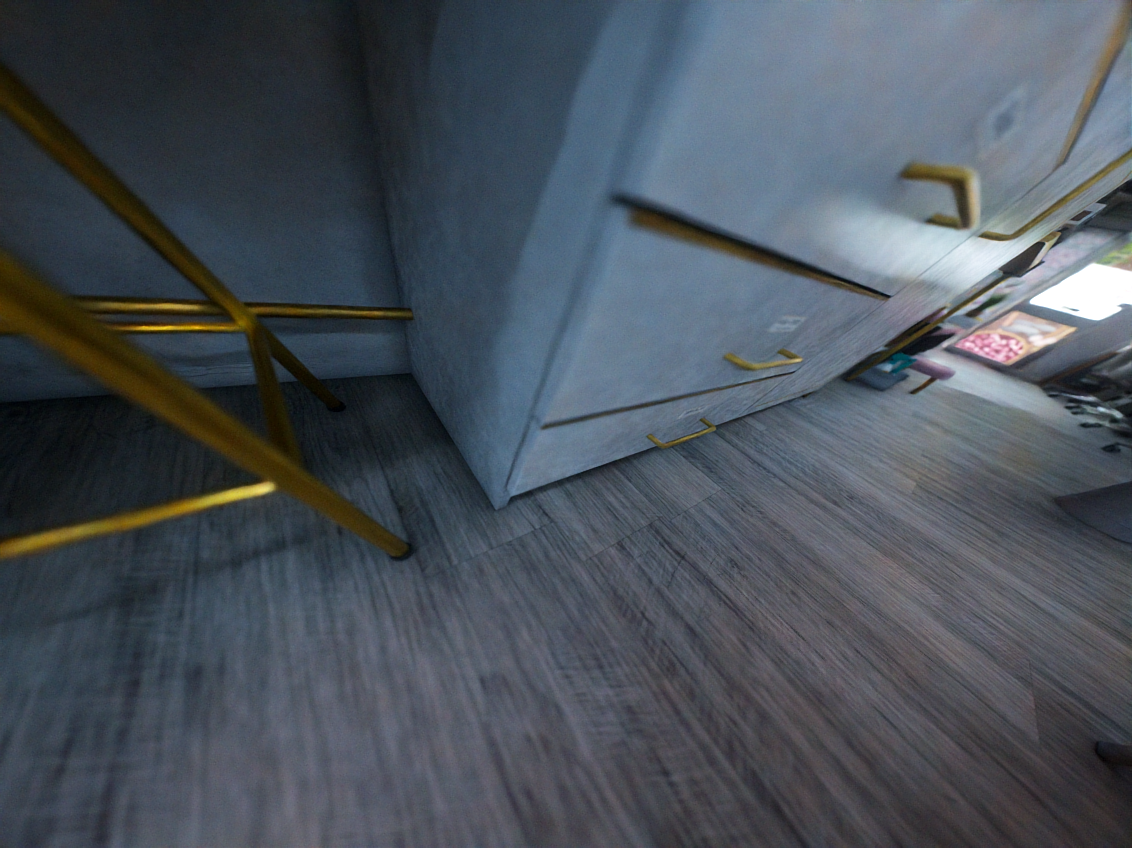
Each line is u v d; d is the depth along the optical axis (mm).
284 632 294
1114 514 929
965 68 148
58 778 208
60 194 295
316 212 391
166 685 251
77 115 267
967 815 316
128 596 286
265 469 188
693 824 264
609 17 107
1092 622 604
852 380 1689
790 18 96
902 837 291
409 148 286
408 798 237
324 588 329
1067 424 2334
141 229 234
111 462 375
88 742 221
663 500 568
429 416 586
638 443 469
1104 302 3906
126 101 272
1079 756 392
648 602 408
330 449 471
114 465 373
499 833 235
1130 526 910
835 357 680
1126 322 3746
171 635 273
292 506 389
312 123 331
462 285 288
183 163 313
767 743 321
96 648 257
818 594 489
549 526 462
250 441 175
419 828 228
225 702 251
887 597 521
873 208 217
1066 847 316
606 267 146
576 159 137
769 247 196
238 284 414
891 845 285
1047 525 891
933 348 4616
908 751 348
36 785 204
